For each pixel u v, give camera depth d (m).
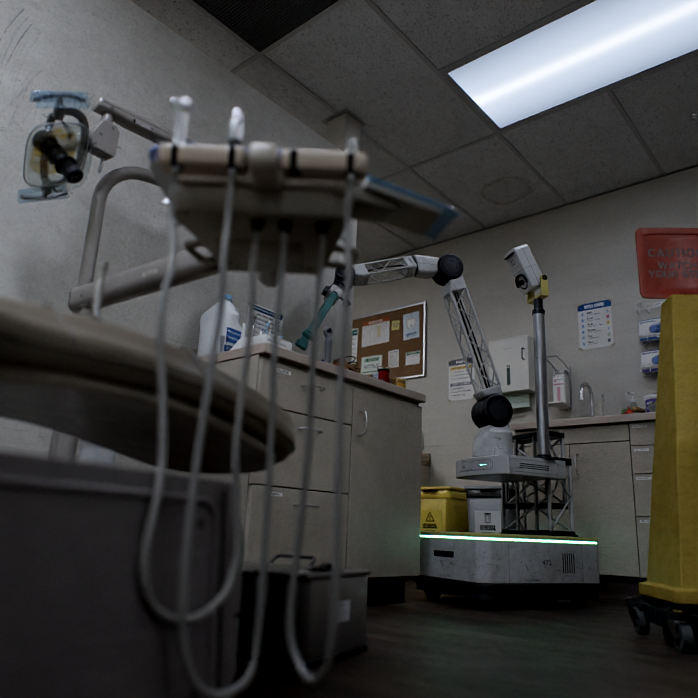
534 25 2.786
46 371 0.791
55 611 0.652
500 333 4.367
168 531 0.809
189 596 0.822
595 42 2.870
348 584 1.453
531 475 2.656
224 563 0.892
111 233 2.224
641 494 3.043
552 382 4.041
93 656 0.682
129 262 2.263
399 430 2.641
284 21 2.830
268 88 3.258
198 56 2.654
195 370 1.019
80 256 2.123
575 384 3.941
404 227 1.092
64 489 0.680
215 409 1.066
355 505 2.361
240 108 2.800
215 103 2.690
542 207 4.318
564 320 4.087
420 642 1.629
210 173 0.972
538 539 2.562
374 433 2.510
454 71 3.084
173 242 0.915
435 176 3.997
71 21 2.221
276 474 2.081
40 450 1.934
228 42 2.960
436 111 3.383
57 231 2.074
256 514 1.993
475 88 3.195
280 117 2.996
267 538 0.893
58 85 2.149
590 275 4.044
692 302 2.031
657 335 3.594
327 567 1.451
